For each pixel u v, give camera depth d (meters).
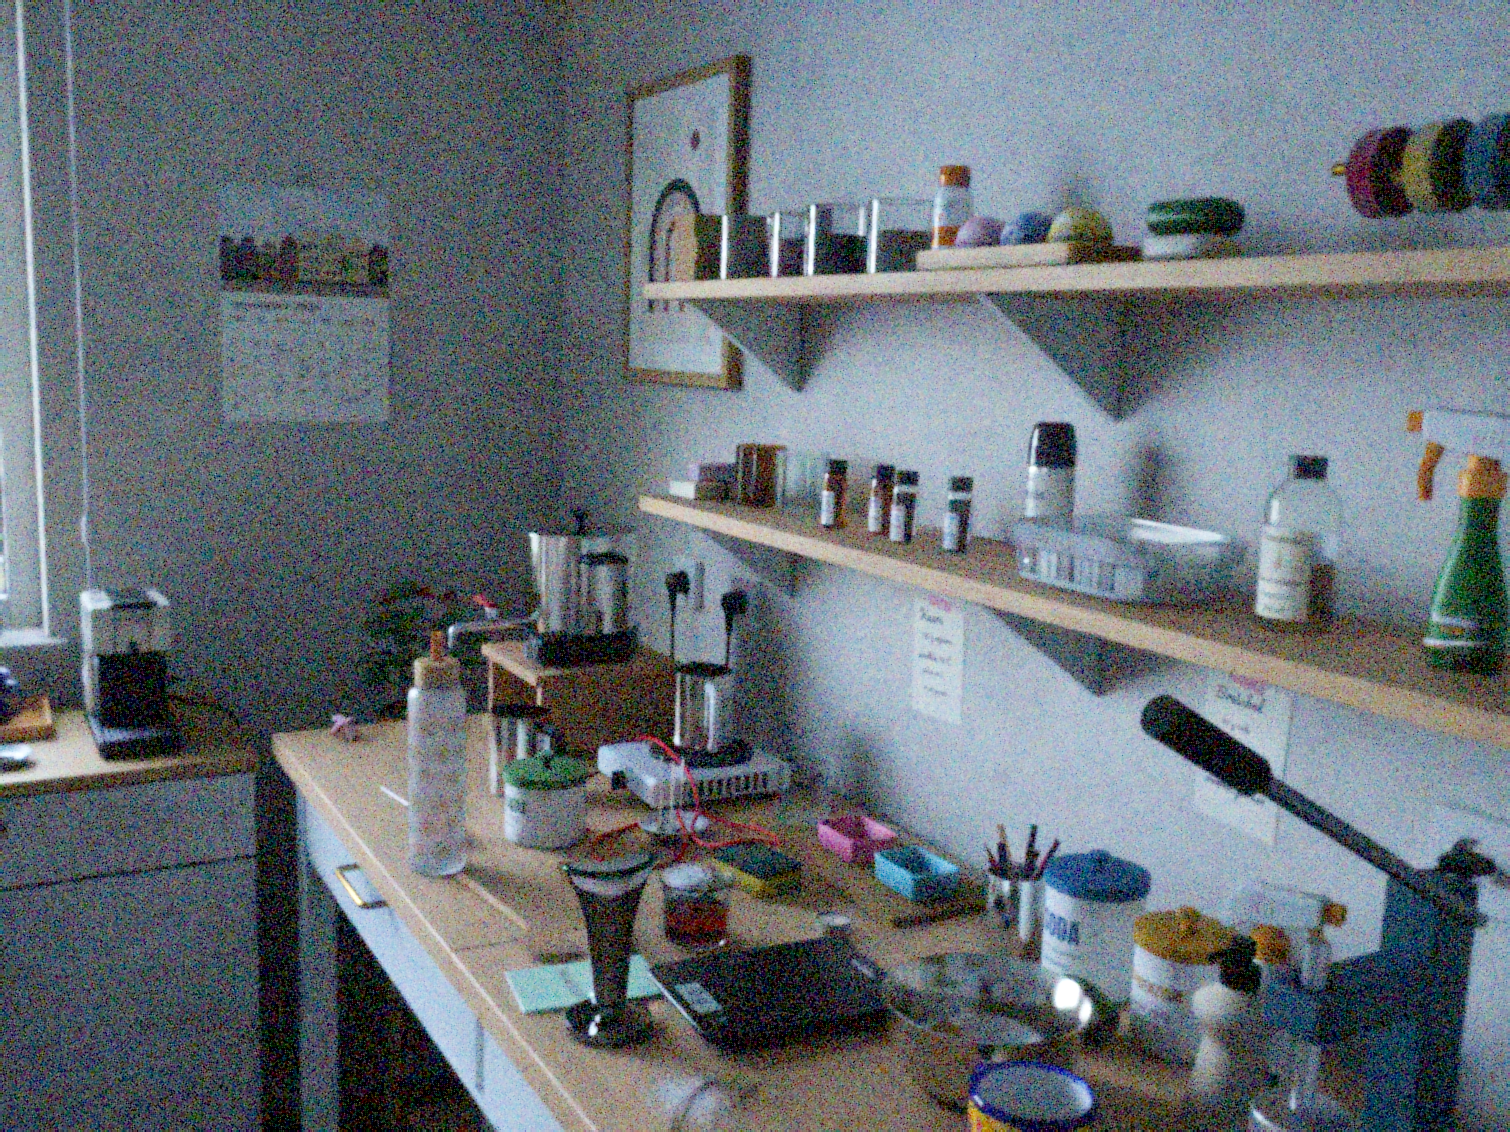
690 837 1.819
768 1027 1.309
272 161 2.609
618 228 2.660
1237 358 1.411
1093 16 1.562
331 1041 2.313
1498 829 1.180
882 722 1.980
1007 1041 1.294
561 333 2.921
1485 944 1.210
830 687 2.093
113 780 2.181
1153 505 1.518
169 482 2.607
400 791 2.001
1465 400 1.203
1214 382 1.438
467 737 2.277
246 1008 2.332
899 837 1.880
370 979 2.732
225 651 2.698
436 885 1.666
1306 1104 0.974
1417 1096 1.009
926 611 1.878
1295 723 1.371
